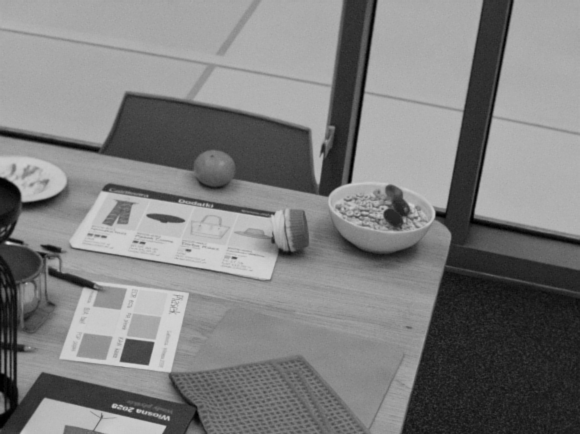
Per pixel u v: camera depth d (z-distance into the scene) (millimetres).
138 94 2672
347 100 3753
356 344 2203
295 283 2327
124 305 2222
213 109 2679
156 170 2580
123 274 2295
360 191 2489
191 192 2529
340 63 3704
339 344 2198
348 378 2131
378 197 2479
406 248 2454
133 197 2487
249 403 2041
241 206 2508
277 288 2310
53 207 2440
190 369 2106
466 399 3483
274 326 2218
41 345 2119
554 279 3905
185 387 2048
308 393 2076
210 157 2526
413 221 2425
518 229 3997
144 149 2722
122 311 2209
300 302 2284
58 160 2574
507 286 3921
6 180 1853
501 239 3961
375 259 2414
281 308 2265
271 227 2454
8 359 2083
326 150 3750
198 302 2253
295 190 2684
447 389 3507
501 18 3567
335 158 3844
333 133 3796
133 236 2384
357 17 3632
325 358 2165
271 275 2339
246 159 2697
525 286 3926
